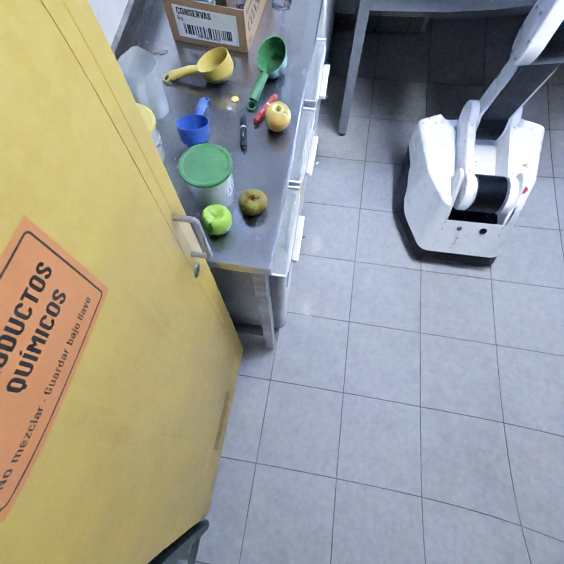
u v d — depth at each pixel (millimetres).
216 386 1264
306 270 1992
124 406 610
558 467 1627
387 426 1680
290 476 1607
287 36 1365
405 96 2482
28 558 464
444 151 1814
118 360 566
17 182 344
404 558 1503
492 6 1681
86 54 414
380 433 1669
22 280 363
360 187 2203
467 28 2704
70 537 533
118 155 490
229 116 1220
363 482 1597
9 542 428
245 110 1230
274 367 1787
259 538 1527
